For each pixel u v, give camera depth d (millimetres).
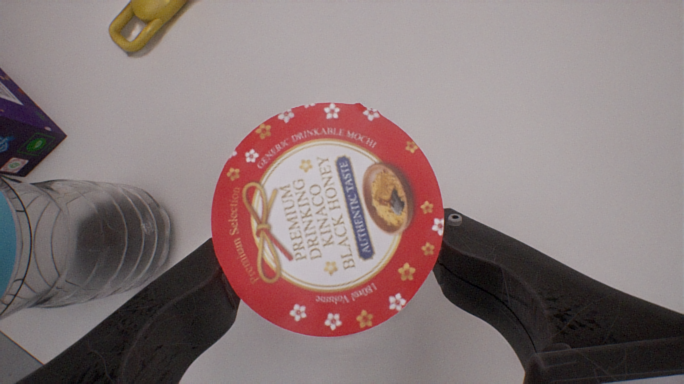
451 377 204
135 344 83
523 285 86
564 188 213
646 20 223
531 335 85
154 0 219
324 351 207
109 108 229
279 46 230
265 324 210
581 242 210
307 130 110
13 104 205
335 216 107
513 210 213
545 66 222
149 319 89
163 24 234
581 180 214
